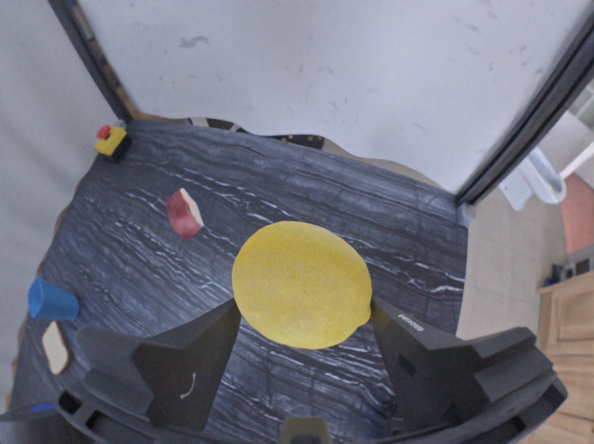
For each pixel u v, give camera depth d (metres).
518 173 1.131
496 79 0.178
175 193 0.369
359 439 0.206
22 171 0.219
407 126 0.320
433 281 0.305
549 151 1.183
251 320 0.091
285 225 0.105
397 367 0.079
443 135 0.299
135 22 0.225
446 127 0.285
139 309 0.284
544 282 0.982
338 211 0.356
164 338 0.065
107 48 0.288
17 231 0.223
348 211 0.356
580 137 0.876
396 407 0.220
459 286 0.299
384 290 0.303
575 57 0.075
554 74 0.110
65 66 0.238
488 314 0.951
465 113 0.247
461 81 0.214
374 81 0.262
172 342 0.064
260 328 0.091
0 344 0.148
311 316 0.084
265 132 0.418
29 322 0.229
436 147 0.325
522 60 0.135
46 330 0.233
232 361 0.261
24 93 0.166
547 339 0.726
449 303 0.289
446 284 0.302
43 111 0.228
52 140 0.279
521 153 0.203
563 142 1.023
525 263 1.060
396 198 0.365
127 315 0.277
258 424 0.219
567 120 0.857
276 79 0.311
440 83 0.233
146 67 0.326
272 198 0.366
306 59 0.279
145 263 0.317
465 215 0.322
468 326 0.937
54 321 0.237
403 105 0.287
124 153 0.426
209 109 0.431
